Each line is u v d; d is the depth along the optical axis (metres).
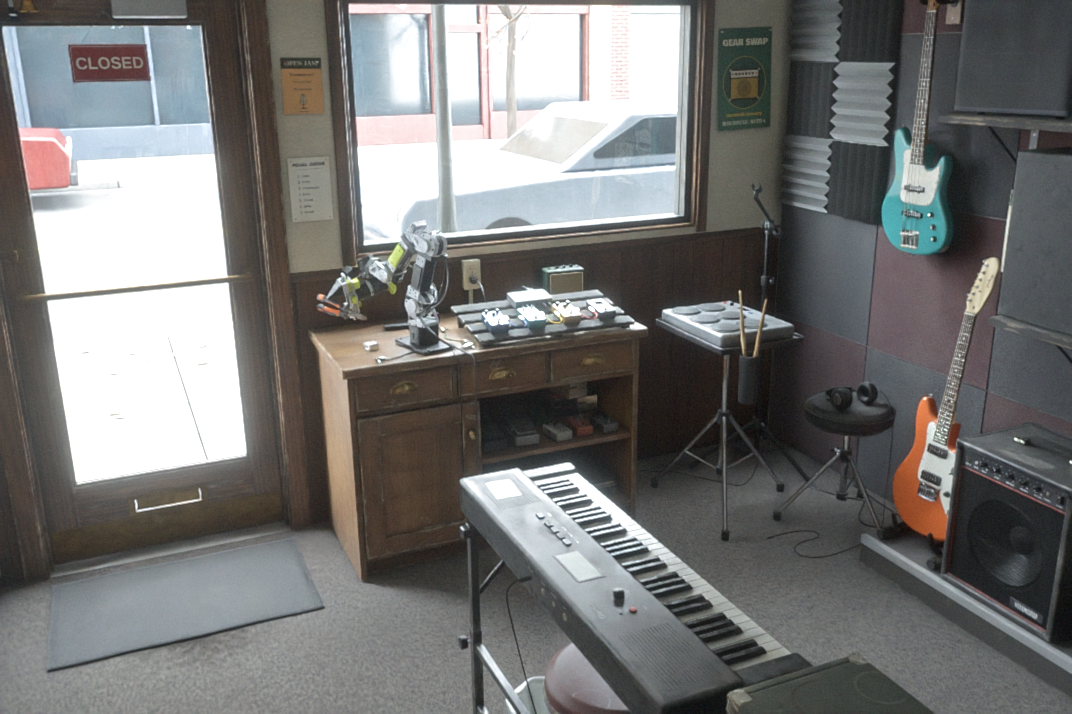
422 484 3.477
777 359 4.614
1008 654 3.009
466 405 3.455
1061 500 2.786
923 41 3.411
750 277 4.475
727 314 3.811
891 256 3.857
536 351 3.500
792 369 4.521
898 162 3.609
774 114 4.293
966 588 3.144
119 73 3.255
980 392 3.544
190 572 3.563
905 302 3.821
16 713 2.822
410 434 3.406
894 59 3.689
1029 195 2.833
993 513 3.021
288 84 3.440
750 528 3.844
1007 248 2.926
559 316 3.575
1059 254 2.769
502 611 3.301
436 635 3.171
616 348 3.664
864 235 3.979
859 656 1.499
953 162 3.519
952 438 3.327
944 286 3.632
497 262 3.947
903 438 3.928
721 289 4.427
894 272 3.854
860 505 4.024
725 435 3.878
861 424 3.593
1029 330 2.881
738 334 3.594
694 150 4.191
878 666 2.984
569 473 2.444
